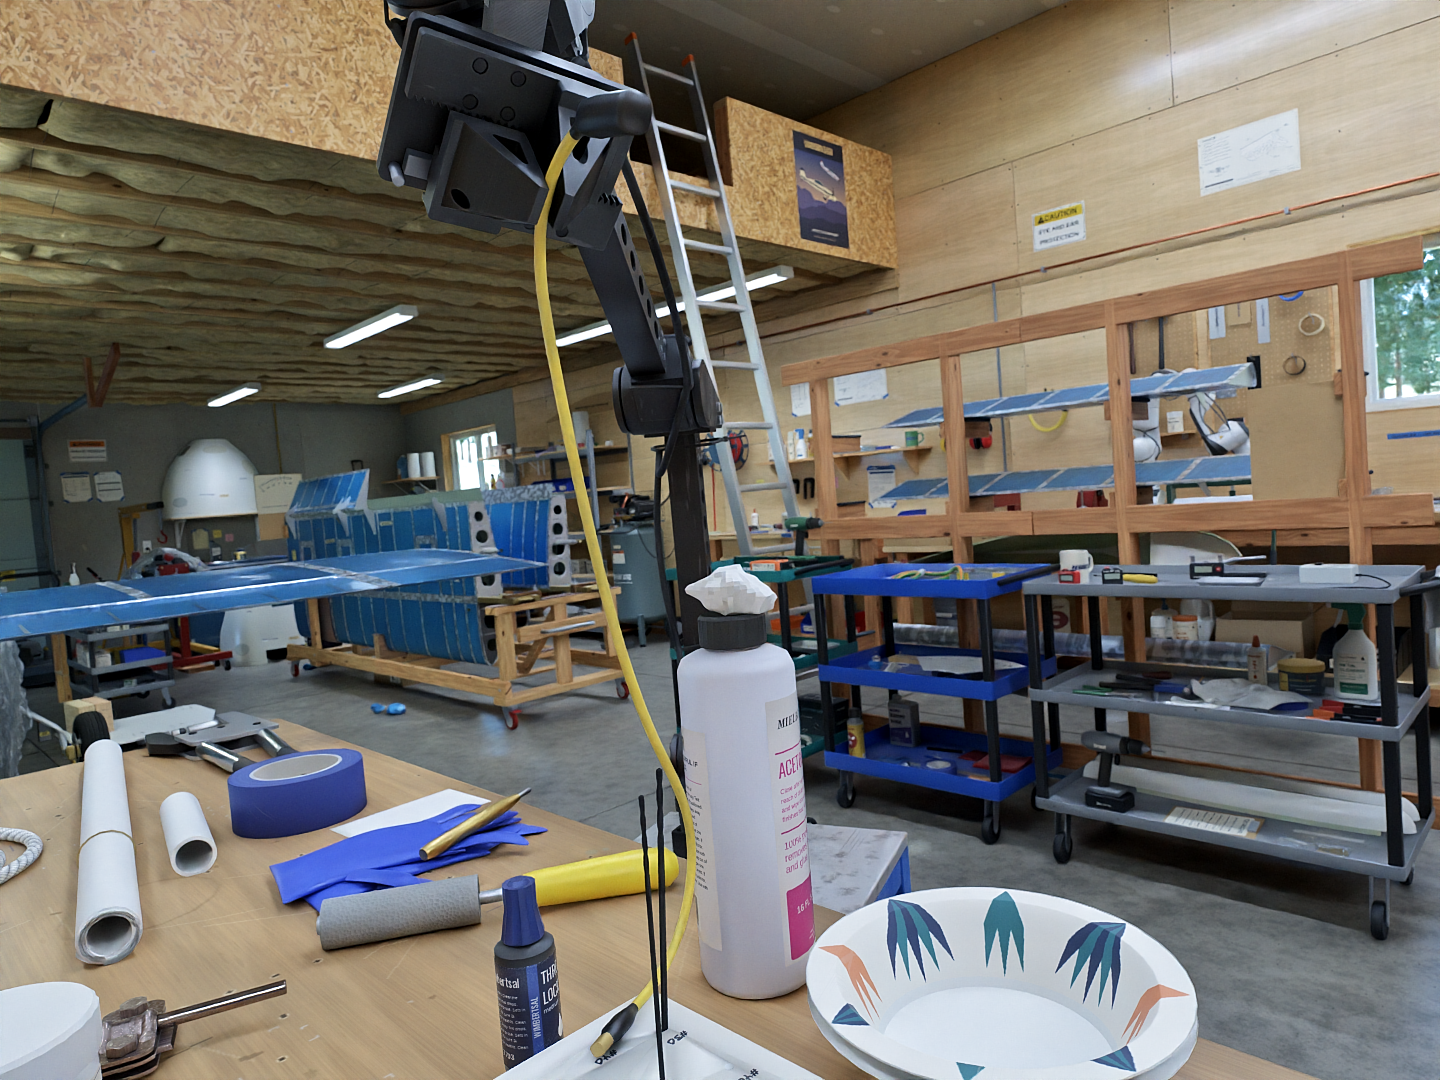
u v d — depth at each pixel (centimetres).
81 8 273.0
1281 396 263.1
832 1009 39.8
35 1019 34.4
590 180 38.7
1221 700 247.1
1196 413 407.2
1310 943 215.8
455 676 518.8
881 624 574.5
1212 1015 191.2
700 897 50.9
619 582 728.6
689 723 50.2
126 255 429.2
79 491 853.1
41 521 828.0
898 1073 36.5
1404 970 201.9
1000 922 48.2
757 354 447.1
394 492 1071.1
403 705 547.9
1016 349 528.2
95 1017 35.1
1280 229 429.3
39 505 827.2
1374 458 411.5
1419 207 392.1
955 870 270.8
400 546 573.4
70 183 340.5
